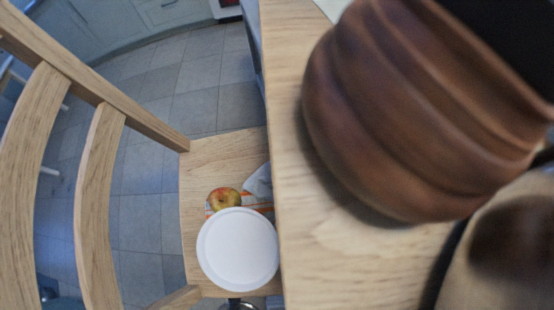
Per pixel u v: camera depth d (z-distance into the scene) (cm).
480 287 5.2
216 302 70.7
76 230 14.9
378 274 9.8
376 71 5.3
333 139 7.9
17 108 8.1
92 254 15.5
